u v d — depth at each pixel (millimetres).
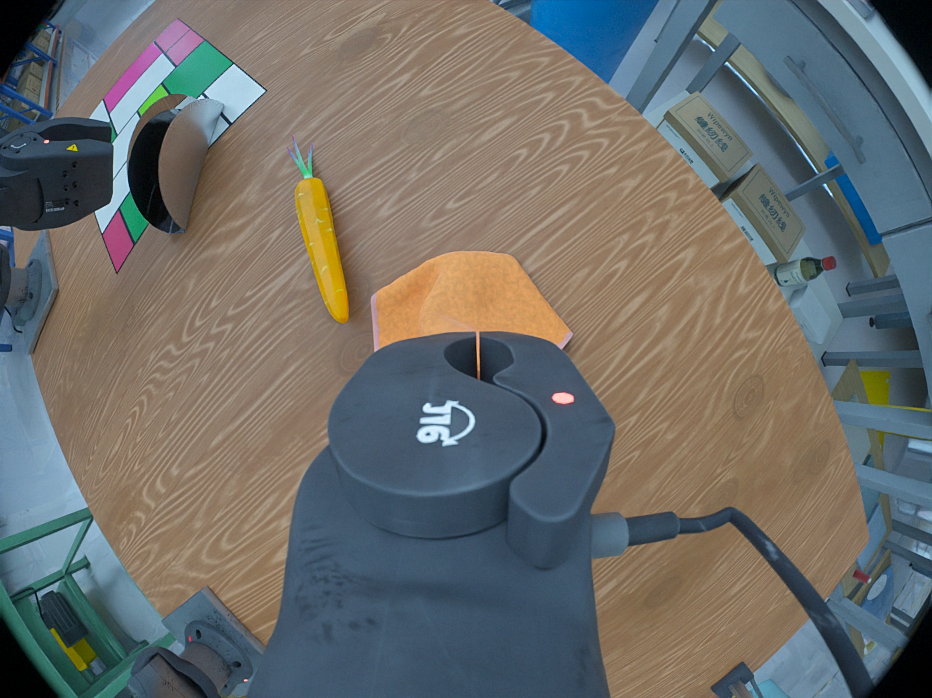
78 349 313
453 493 52
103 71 330
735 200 693
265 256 303
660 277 290
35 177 129
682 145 730
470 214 297
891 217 239
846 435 761
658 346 289
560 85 297
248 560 298
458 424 70
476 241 296
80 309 314
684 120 676
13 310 281
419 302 294
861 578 687
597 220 293
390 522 55
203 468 302
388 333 296
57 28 1155
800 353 283
